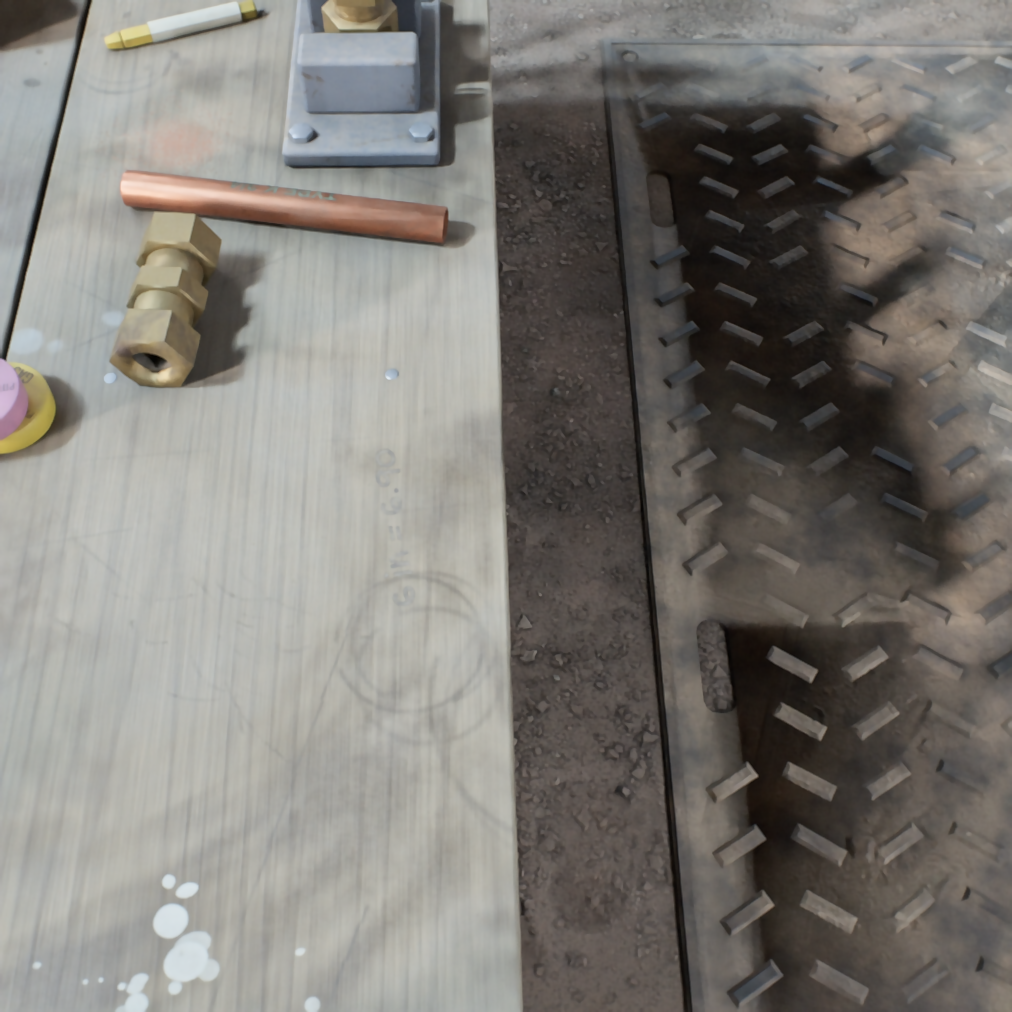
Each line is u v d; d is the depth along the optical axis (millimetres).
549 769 1453
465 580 615
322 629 599
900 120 2049
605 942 1351
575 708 1494
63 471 645
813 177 1973
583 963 1338
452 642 597
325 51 740
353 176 763
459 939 524
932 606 1565
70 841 543
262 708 577
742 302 1831
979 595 1579
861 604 1566
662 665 1517
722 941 1348
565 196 1948
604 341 1793
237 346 691
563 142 2013
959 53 2143
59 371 679
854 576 1591
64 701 577
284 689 583
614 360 1775
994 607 1566
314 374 681
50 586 609
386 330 698
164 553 620
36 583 610
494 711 579
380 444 657
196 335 665
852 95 2073
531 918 1363
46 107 791
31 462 648
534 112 2049
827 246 1895
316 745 568
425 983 514
